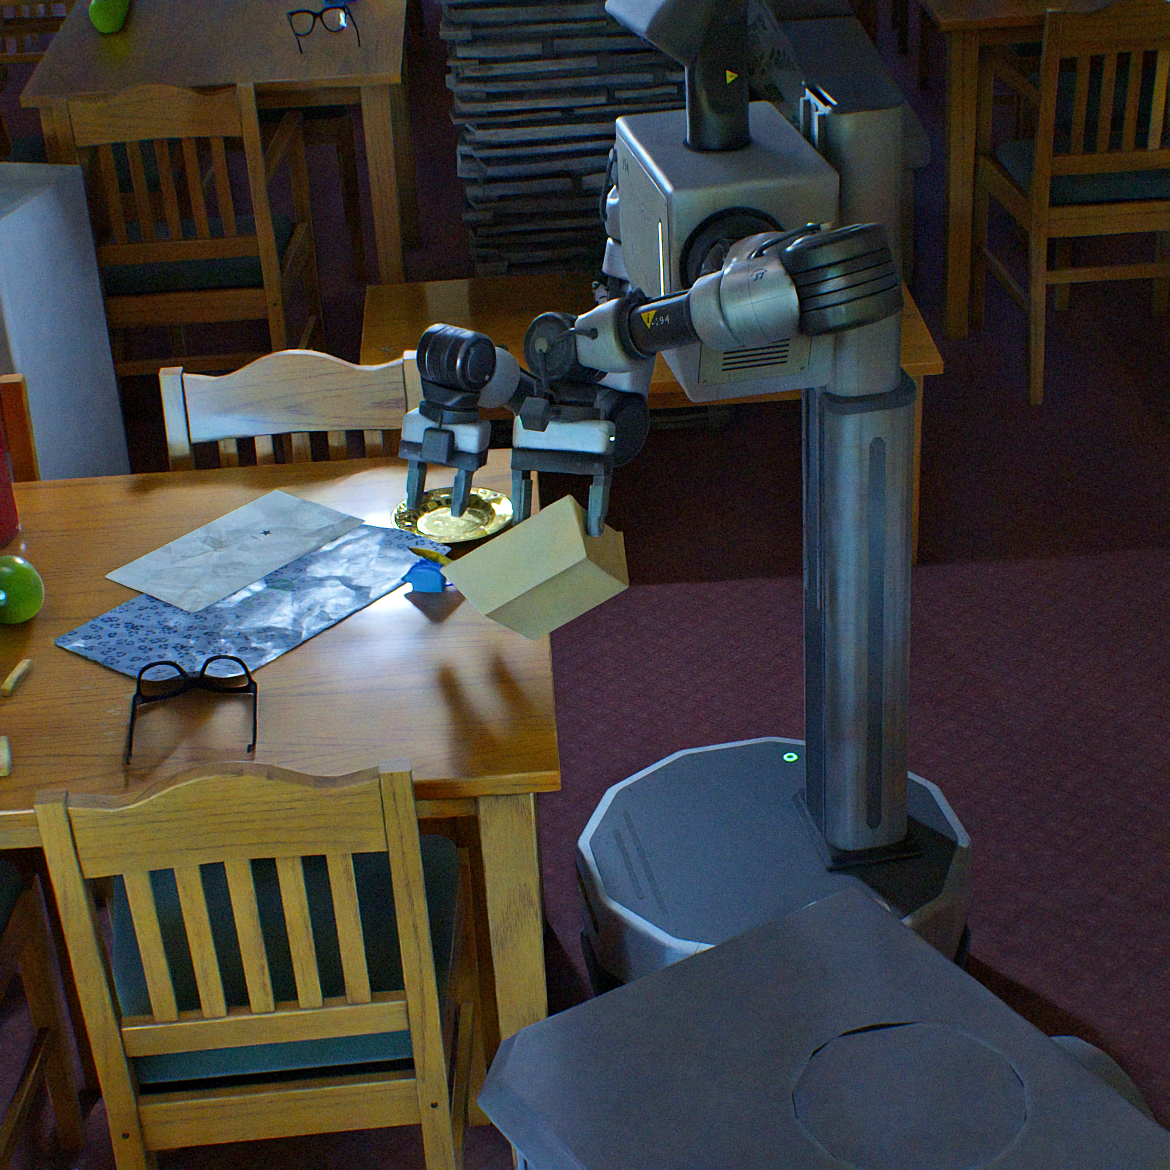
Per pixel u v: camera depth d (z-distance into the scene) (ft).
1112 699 12.554
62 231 13.518
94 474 14.164
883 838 9.833
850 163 8.414
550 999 10.510
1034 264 15.606
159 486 9.842
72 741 8.042
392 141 15.679
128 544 9.370
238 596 8.920
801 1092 6.081
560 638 13.441
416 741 7.932
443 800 7.889
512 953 8.201
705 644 13.300
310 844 7.305
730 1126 5.978
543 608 7.647
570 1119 6.032
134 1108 7.914
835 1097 6.057
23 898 9.103
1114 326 17.180
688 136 8.449
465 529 9.332
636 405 9.440
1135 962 10.540
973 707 12.552
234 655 8.514
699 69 8.277
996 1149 5.855
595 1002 6.452
